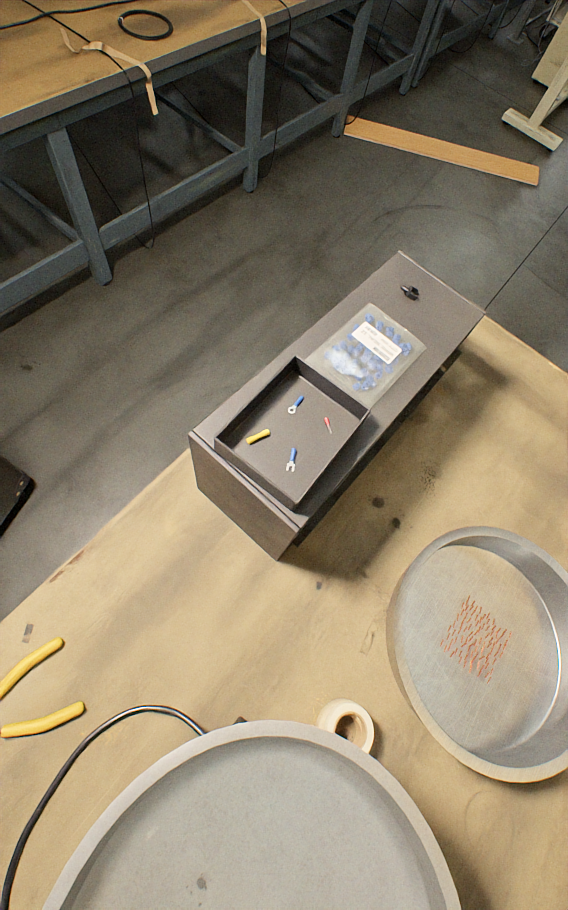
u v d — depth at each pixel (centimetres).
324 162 246.4
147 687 55.2
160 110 241.6
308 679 58.6
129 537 62.4
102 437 156.8
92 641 56.3
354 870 38.9
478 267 230.3
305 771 41.4
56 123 126.9
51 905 32.3
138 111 238.0
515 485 76.9
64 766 50.1
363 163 252.1
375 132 262.5
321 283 206.6
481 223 246.7
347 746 39.7
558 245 250.0
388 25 331.1
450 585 66.9
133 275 190.0
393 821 40.1
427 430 78.7
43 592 57.7
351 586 64.7
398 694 59.6
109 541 61.8
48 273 159.5
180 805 38.8
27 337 168.7
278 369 54.6
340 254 217.1
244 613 60.7
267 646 59.4
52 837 47.9
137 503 64.6
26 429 153.4
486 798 56.2
